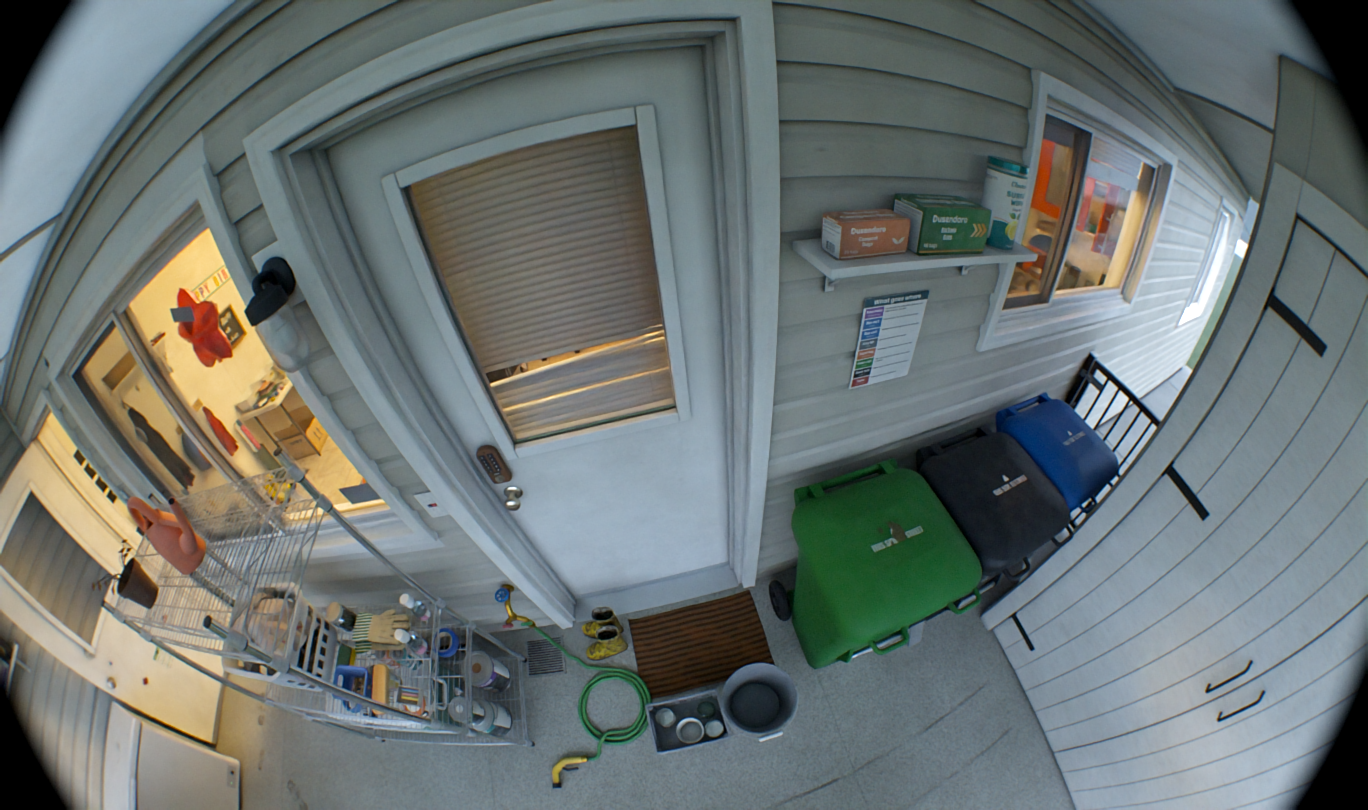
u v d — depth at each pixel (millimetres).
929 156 692
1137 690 561
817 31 501
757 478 1257
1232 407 367
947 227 662
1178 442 547
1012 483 1036
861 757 1164
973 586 877
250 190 408
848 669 1470
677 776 1213
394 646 969
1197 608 419
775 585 1656
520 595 1488
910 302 948
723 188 771
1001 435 1213
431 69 423
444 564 1249
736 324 948
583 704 1457
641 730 1363
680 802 1125
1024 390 1410
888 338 1013
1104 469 999
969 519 1010
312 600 1286
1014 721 1067
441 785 1115
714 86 626
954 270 924
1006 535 923
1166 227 962
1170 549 562
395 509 999
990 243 738
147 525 339
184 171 304
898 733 1204
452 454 1030
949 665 1368
